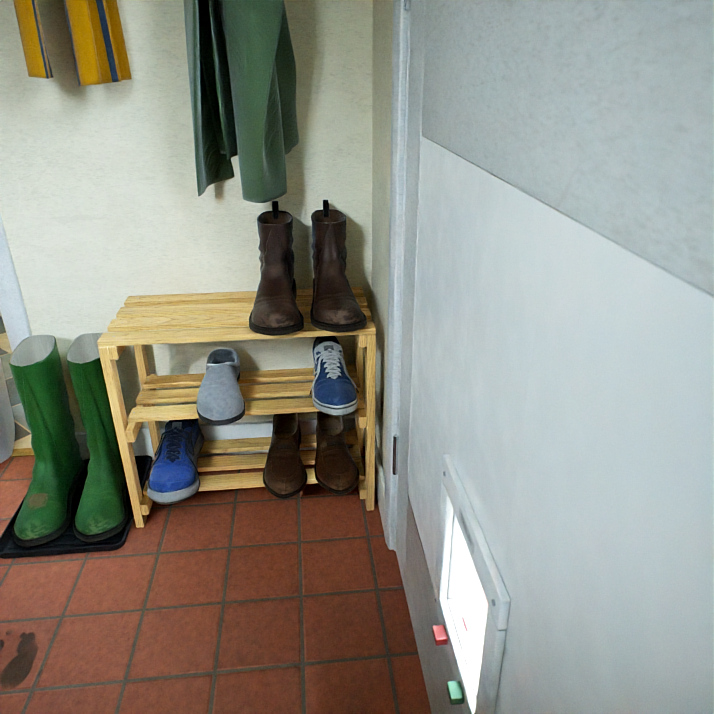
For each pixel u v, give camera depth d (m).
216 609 1.165
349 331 1.175
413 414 1.000
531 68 0.442
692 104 0.267
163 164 1.299
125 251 1.370
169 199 1.331
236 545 1.318
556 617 0.449
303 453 1.497
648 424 0.315
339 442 1.427
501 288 0.534
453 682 0.718
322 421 1.575
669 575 0.303
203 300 1.376
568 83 0.385
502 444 0.552
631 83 0.314
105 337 1.186
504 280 0.525
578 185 0.378
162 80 1.229
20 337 1.418
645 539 0.324
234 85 1.115
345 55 1.244
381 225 1.242
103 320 1.435
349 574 1.243
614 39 0.328
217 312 1.318
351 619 1.142
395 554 1.292
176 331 1.211
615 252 0.339
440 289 0.764
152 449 1.586
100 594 1.199
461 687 0.713
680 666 0.298
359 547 1.311
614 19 0.327
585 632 0.401
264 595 1.195
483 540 0.616
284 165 1.226
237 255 1.401
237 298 1.383
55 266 1.369
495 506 0.583
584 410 0.387
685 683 0.295
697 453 0.277
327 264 1.266
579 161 0.375
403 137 0.939
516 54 0.469
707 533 0.273
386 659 1.066
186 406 1.325
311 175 1.341
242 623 1.135
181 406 1.325
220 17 1.130
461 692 0.707
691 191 0.271
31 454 1.621
